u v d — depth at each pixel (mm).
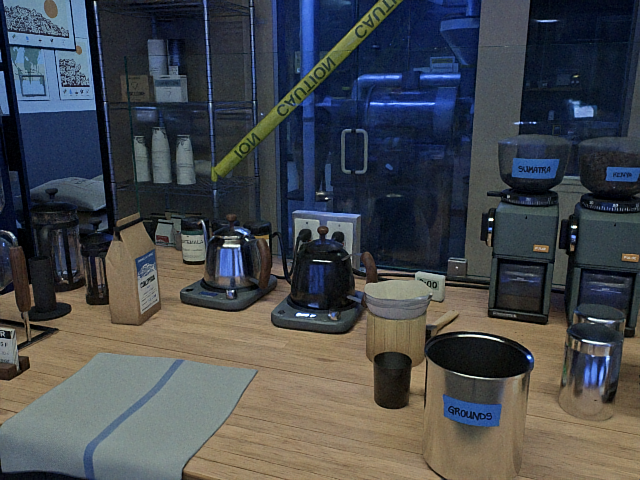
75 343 1081
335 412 848
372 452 754
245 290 1278
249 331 1132
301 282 1168
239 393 894
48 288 1203
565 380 842
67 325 1164
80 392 902
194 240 1539
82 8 5936
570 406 838
